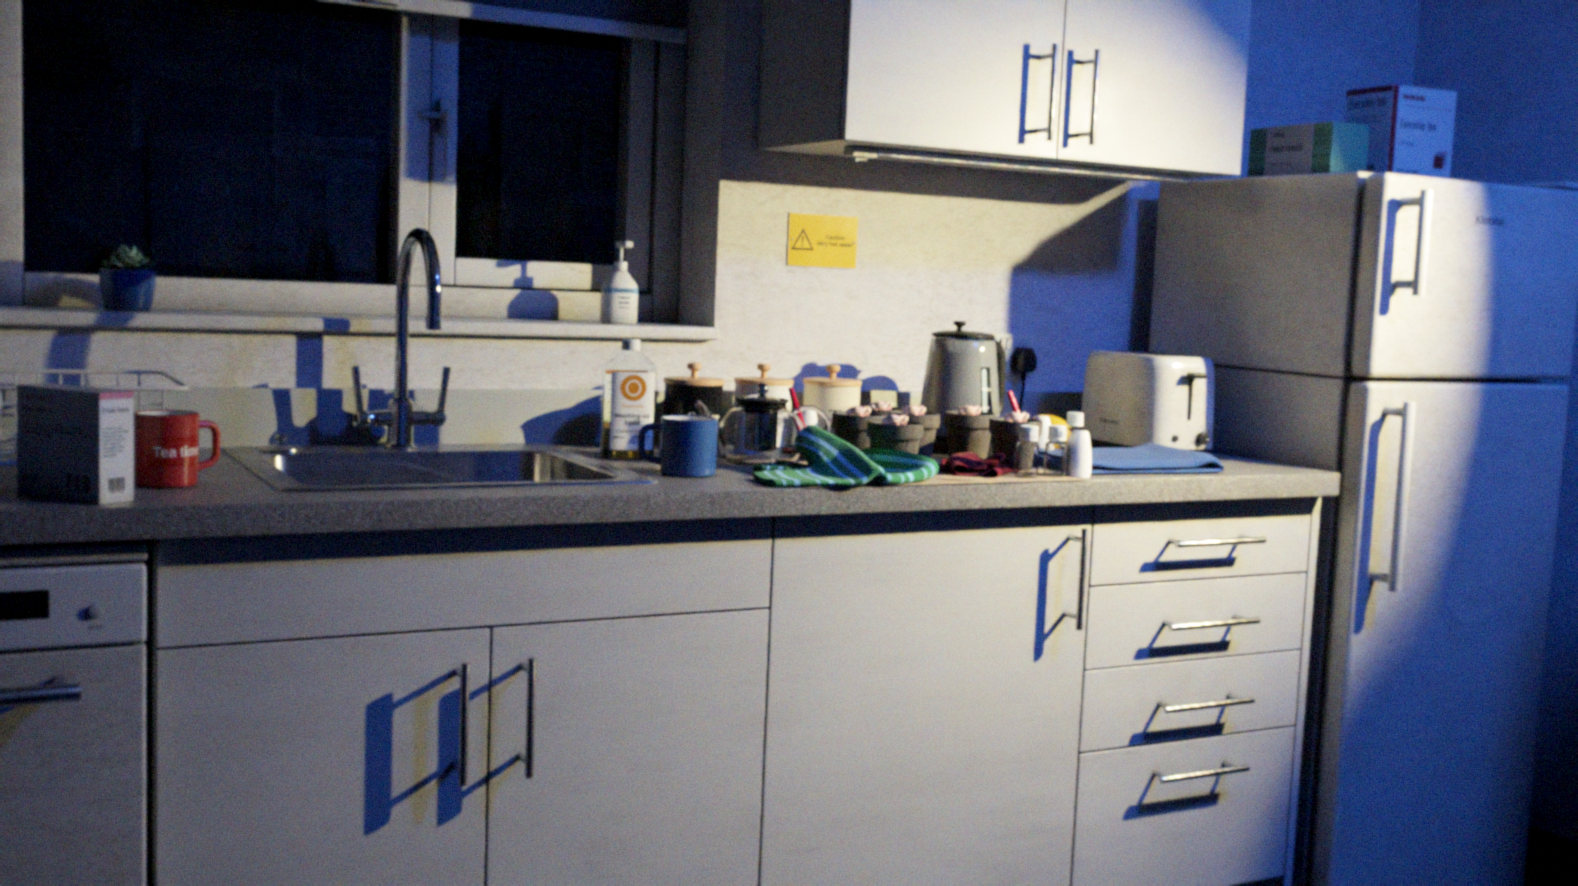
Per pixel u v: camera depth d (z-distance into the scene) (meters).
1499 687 3.085
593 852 2.290
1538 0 3.421
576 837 2.275
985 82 2.770
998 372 3.026
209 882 2.041
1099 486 2.600
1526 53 3.448
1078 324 3.336
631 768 2.304
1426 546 2.945
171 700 1.995
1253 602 2.844
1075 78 2.858
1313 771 2.963
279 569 2.039
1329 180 2.908
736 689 2.371
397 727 2.134
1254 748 2.885
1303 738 2.979
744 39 2.908
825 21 2.705
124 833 1.965
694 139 3.013
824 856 2.476
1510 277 2.971
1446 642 2.999
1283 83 3.528
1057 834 2.691
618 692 2.281
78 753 1.930
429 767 2.161
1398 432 2.877
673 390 2.771
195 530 1.947
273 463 2.459
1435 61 3.659
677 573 2.304
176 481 2.075
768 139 2.897
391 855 2.150
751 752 2.395
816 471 2.434
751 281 2.969
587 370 2.836
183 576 1.985
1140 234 3.387
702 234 2.986
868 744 2.492
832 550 2.422
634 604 2.278
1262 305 3.060
